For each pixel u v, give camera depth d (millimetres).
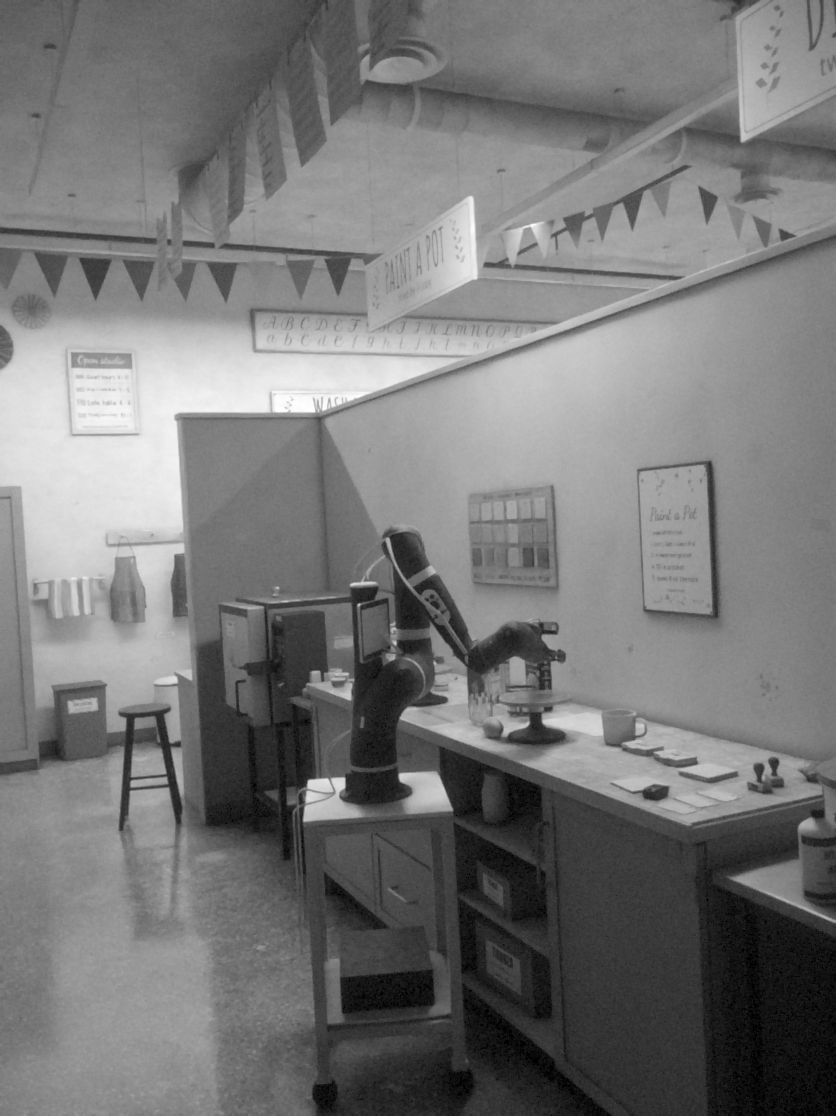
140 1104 2749
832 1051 2235
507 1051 2923
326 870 4200
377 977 2753
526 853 2781
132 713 5382
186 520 5315
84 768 6864
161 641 7730
